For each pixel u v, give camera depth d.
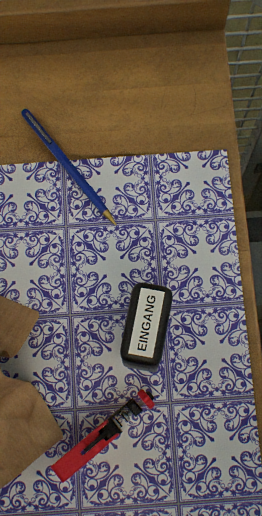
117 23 0.619
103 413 0.556
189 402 0.557
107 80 0.631
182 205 0.598
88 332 0.572
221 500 0.539
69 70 0.634
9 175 0.606
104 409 0.557
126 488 0.542
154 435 0.551
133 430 0.552
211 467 0.545
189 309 0.576
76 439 0.551
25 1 0.595
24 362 0.566
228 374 0.563
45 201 0.600
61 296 0.579
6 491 0.542
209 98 0.626
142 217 0.596
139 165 0.607
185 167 0.606
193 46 0.639
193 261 0.586
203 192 0.601
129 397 0.559
